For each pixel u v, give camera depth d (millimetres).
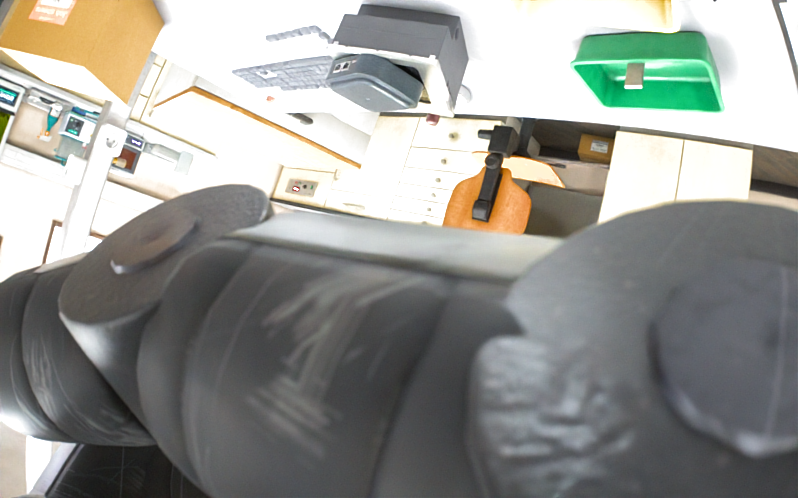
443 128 2984
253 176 3678
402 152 3133
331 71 639
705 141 2050
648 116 701
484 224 1992
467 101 871
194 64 1124
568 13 466
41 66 685
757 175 2242
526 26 590
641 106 591
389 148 3210
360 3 658
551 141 3059
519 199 1970
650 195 2125
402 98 635
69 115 2244
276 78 1075
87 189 1039
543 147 3219
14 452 1733
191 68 1163
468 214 2042
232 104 1554
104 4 643
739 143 1933
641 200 2149
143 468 54
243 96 1313
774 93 472
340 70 622
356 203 3258
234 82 1201
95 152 1037
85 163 1024
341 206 3335
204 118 1815
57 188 2499
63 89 1919
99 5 641
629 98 606
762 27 375
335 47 613
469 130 2863
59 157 2277
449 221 2087
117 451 54
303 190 3615
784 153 1867
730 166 1897
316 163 2098
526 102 830
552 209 3029
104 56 691
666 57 457
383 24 605
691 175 2015
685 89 544
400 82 617
